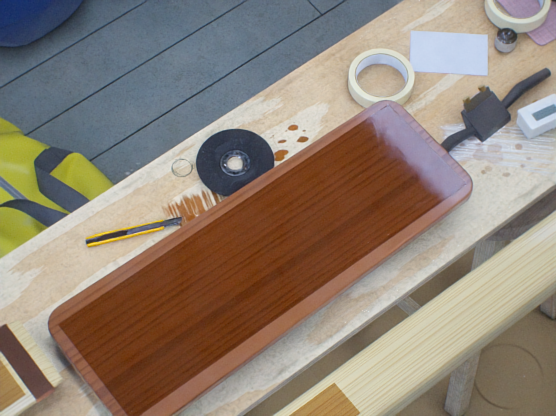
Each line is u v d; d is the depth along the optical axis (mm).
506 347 2708
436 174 1901
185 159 1987
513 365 2689
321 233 1854
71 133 2956
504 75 2062
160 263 1831
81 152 2932
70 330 1782
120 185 1965
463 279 1653
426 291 2769
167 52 3063
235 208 1873
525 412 2641
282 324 1787
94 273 1895
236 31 3092
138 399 1735
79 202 2420
